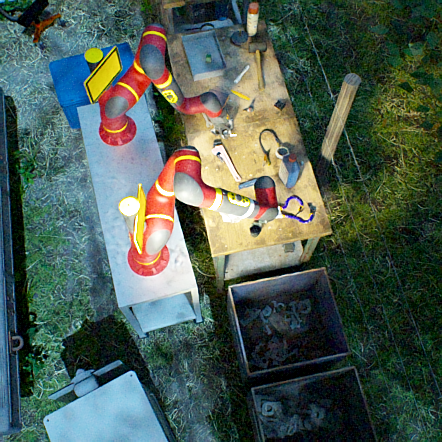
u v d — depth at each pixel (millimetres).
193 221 3553
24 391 2866
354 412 2722
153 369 3155
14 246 3472
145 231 2207
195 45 3080
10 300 2802
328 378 2880
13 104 3934
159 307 3087
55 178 3680
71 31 4227
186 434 3009
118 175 2750
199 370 3155
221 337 3236
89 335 3236
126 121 2762
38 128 3849
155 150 2813
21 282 3371
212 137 2826
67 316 3283
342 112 2560
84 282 3374
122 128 2760
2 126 3262
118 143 2815
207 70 3006
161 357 3184
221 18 3636
